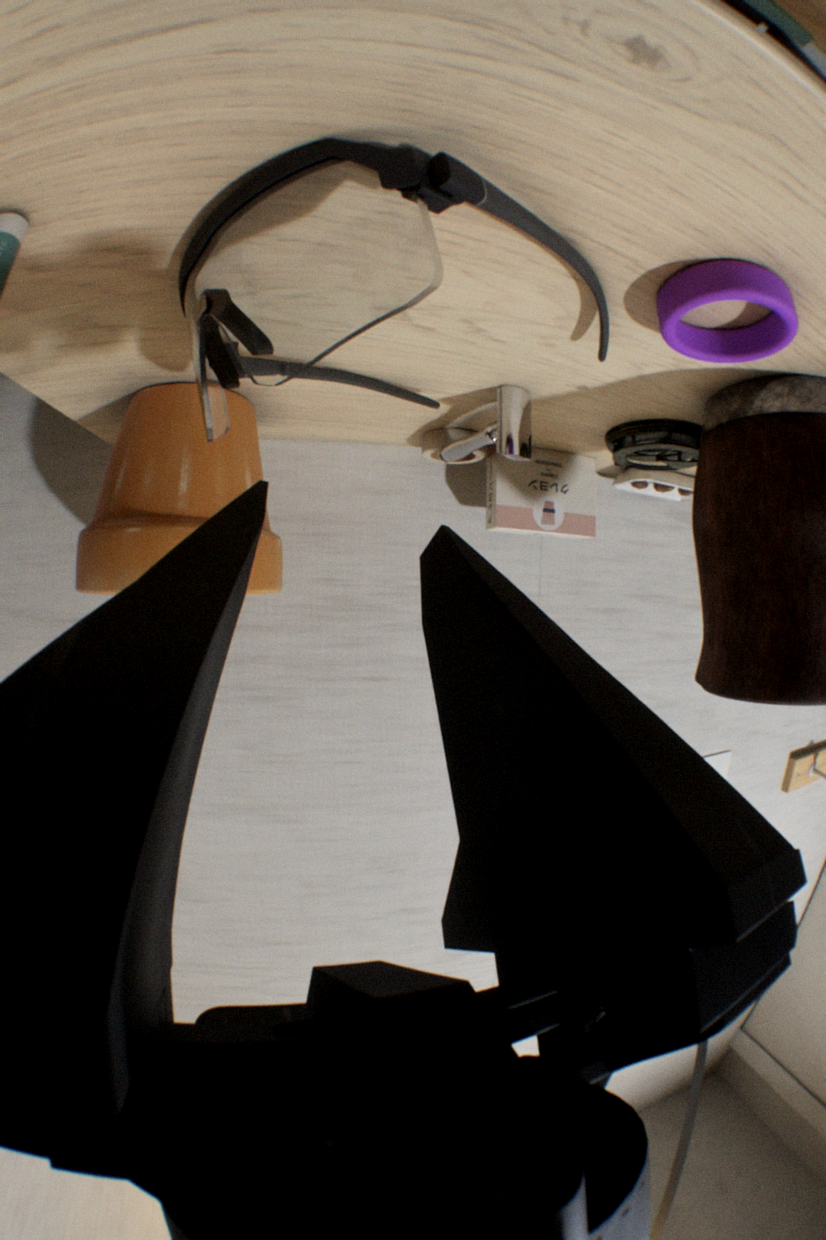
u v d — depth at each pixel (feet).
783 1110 1.455
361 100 0.202
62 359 0.570
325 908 1.356
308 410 0.972
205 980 1.288
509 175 0.287
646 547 1.478
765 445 0.567
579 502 1.242
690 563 1.530
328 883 1.350
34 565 1.070
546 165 0.267
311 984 0.165
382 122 0.229
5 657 1.067
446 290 0.503
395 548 1.297
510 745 0.211
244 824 1.276
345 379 0.767
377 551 1.287
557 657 0.195
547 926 0.176
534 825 0.192
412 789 1.377
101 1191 0.555
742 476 0.608
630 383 0.722
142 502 0.715
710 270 0.345
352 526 1.266
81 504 1.089
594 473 1.245
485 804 0.225
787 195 0.204
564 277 0.445
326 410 0.975
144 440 0.728
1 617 1.054
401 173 0.249
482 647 0.234
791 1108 1.399
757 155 0.175
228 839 1.269
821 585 0.537
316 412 0.987
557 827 0.180
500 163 0.273
